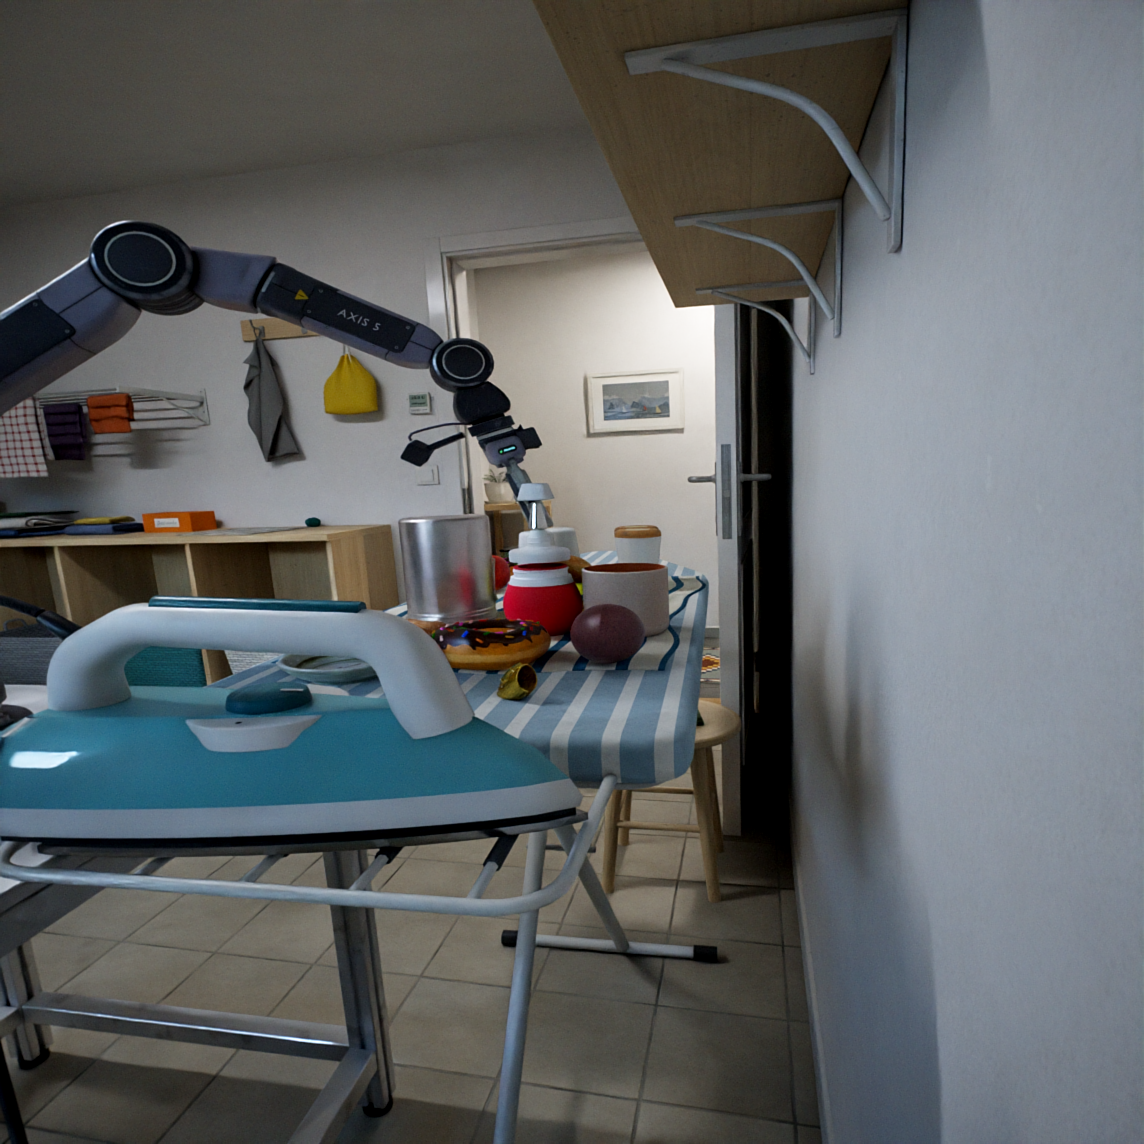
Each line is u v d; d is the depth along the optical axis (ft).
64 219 9.637
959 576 1.154
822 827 3.476
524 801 1.252
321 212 8.903
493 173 8.394
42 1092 3.693
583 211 8.275
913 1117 1.528
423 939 4.814
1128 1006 0.645
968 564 1.106
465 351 2.416
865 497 2.088
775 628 8.735
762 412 8.268
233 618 1.270
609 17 1.467
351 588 8.593
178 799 1.216
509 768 1.254
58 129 7.752
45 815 1.233
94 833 1.231
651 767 1.489
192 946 4.830
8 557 10.237
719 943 4.662
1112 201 0.660
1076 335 0.735
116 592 9.799
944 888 1.263
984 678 1.035
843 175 2.308
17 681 9.756
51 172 8.778
